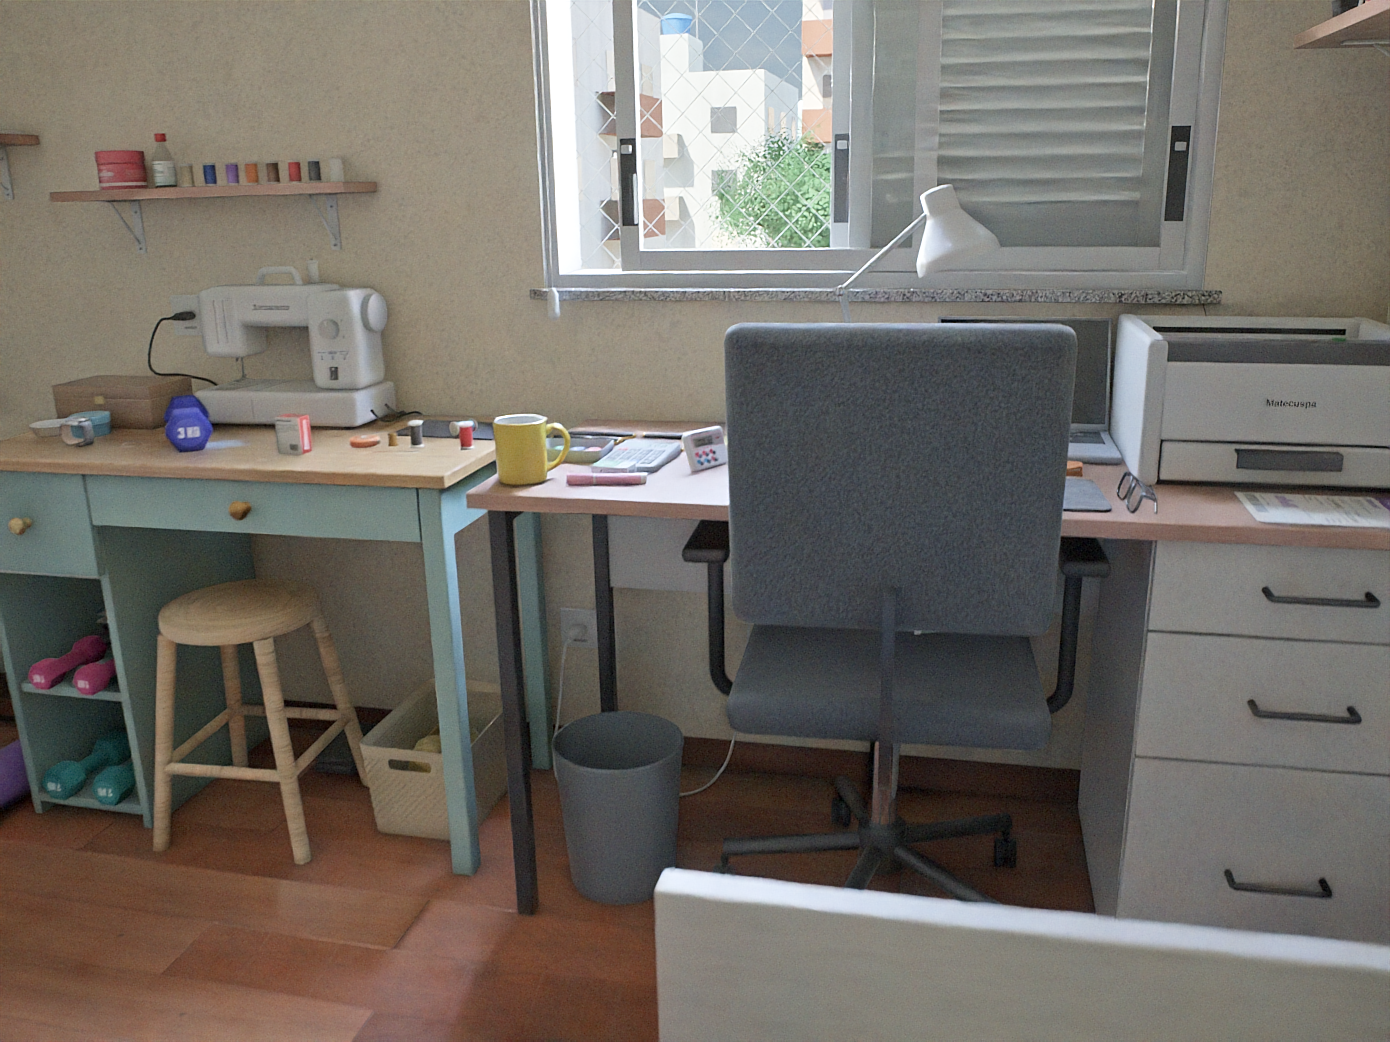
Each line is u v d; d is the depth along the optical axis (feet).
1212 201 6.244
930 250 5.864
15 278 8.110
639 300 7.050
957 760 7.483
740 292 6.894
